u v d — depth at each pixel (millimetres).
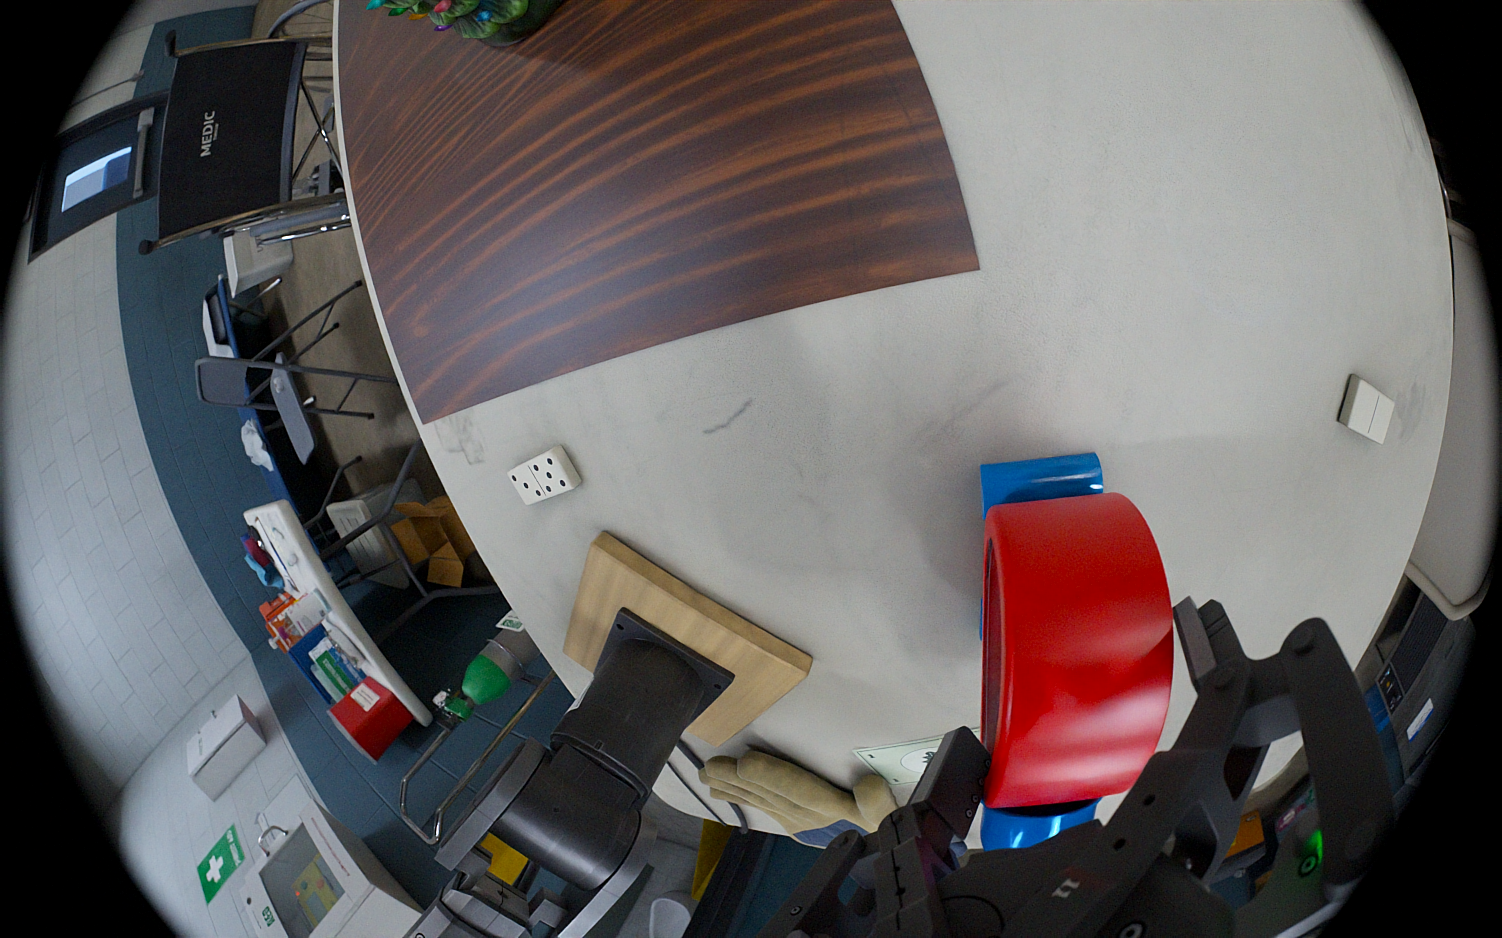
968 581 198
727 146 154
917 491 189
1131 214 115
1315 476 106
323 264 1446
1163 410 136
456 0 107
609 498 251
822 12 120
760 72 137
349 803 696
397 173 209
